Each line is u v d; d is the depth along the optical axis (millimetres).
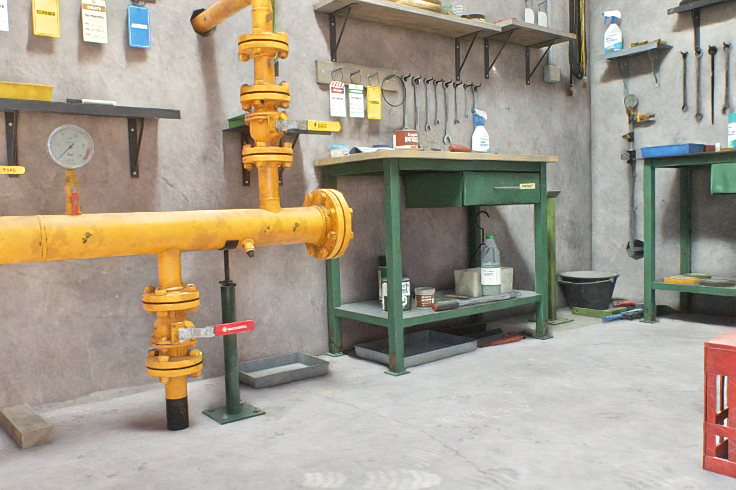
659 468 1393
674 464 1411
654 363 2279
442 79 2869
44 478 1437
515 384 2074
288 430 1709
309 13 2484
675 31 3245
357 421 1764
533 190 2665
